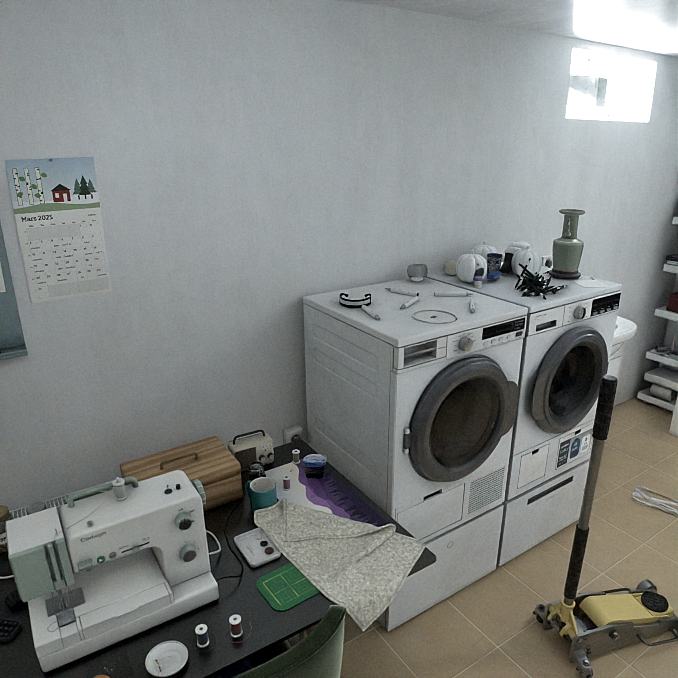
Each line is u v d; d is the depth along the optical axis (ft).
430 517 6.597
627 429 11.631
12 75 4.810
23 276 5.329
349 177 7.042
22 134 4.986
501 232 8.879
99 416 6.141
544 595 7.386
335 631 3.667
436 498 6.554
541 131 8.736
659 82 10.137
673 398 12.271
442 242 8.236
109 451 6.319
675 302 11.813
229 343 6.779
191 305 6.372
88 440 6.147
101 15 5.052
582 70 9.703
